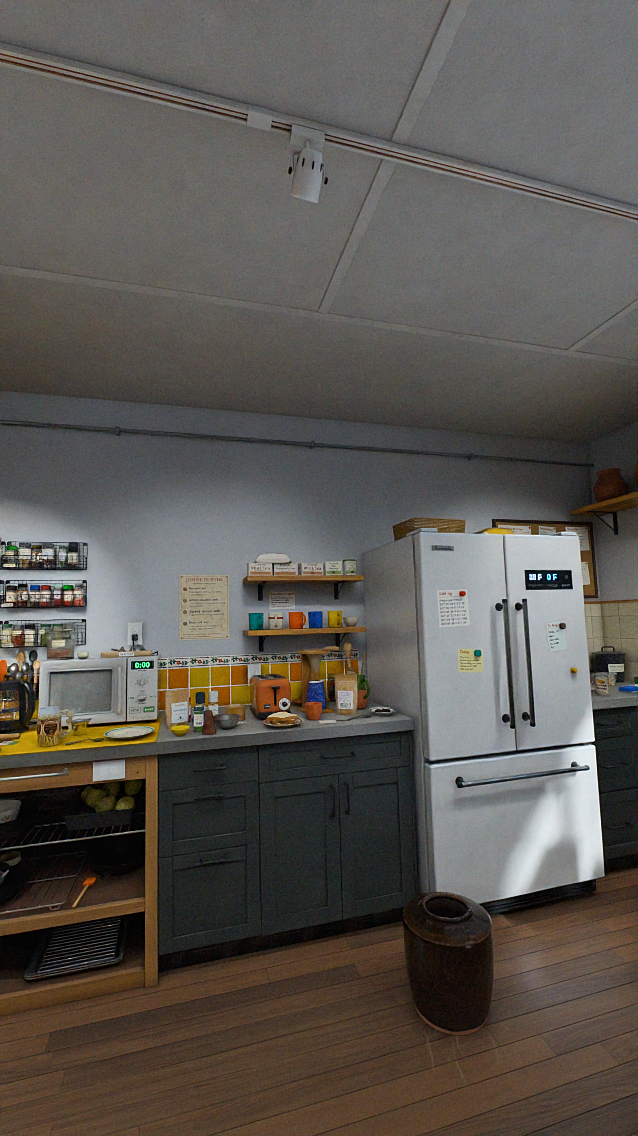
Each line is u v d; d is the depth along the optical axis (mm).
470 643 2228
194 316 1938
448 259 1663
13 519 2456
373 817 2124
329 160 1289
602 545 3383
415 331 2073
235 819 1969
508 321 2026
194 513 2703
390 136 1228
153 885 1857
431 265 1689
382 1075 1443
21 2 939
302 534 2860
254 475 2817
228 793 1965
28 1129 1308
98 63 1048
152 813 1881
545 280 1780
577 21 994
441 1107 1342
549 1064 1461
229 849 1944
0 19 964
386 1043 1552
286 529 2837
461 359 2319
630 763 2567
